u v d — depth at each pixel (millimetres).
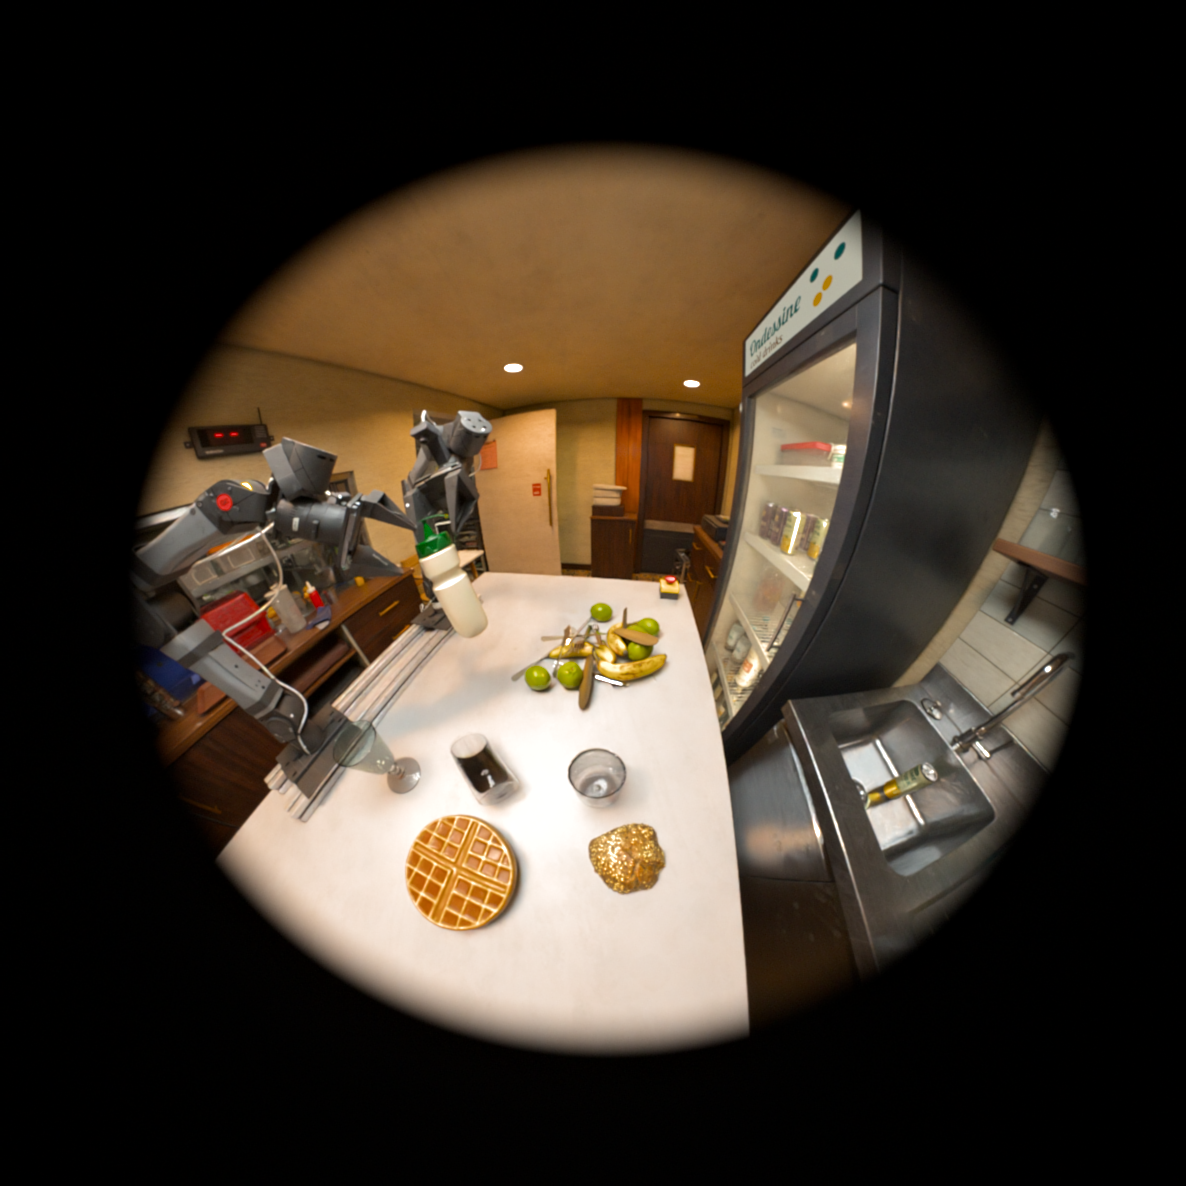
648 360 1087
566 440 2296
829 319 138
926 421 120
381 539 1129
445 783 289
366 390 650
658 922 125
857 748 393
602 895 163
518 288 395
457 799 269
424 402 1097
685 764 362
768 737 476
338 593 851
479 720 429
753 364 425
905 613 300
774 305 233
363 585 955
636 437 2191
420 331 480
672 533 2788
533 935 105
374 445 869
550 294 455
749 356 430
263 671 327
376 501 208
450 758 337
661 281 382
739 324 548
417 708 421
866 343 108
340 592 864
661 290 431
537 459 2040
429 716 411
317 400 430
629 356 1048
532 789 314
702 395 1627
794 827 256
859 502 230
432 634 611
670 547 2887
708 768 349
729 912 122
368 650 857
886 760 321
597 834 250
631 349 952
